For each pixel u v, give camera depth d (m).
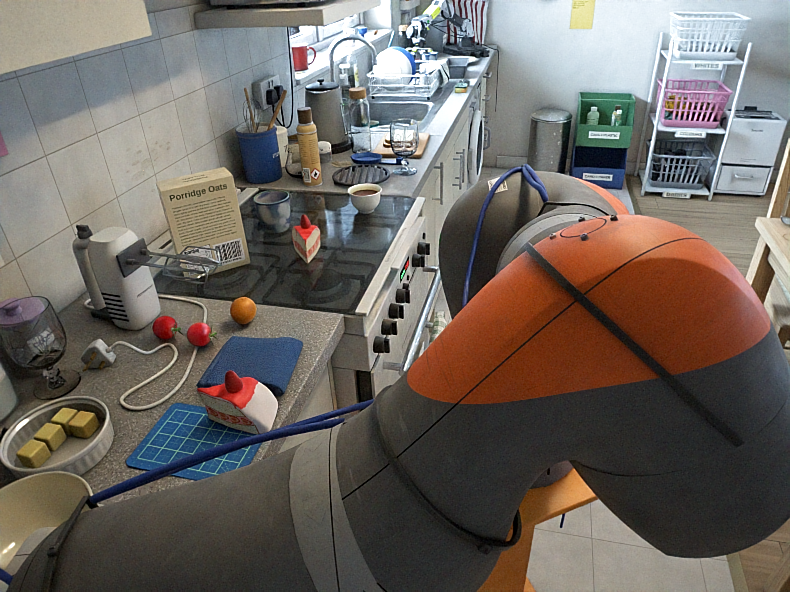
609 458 0.280
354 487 0.302
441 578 0.293
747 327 0.259
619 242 0.271
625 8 3.580
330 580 0.294
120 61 1.227
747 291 0.266
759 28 3.448
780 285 1.935
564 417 0.269
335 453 0.325
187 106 1.484
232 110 1.707
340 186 1.668
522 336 0.271
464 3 3.733
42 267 1.081
